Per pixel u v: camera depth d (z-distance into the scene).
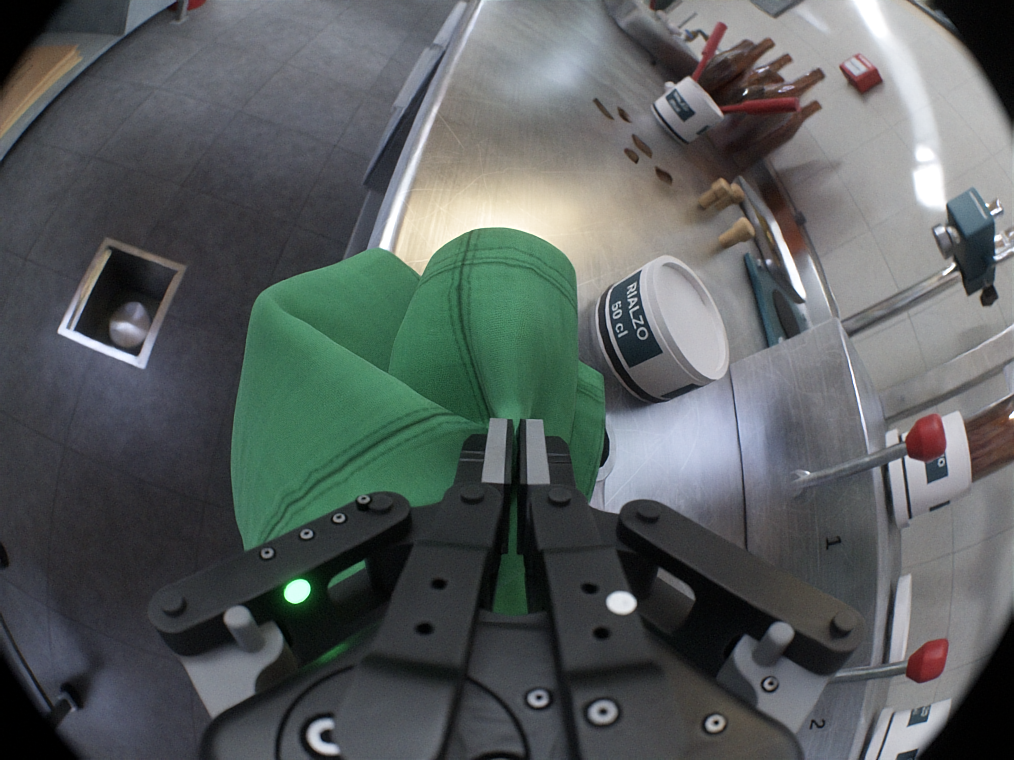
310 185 1.208
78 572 0.518
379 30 1.714
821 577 0.212
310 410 0.127
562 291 0.154
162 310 0.845
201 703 0.573
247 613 0.053
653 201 0.374
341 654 0.051
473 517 0.083
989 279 0.261
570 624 0.052
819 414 0.257
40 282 0.616
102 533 0.598
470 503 0.087
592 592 0.060
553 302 0.148
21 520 0.447
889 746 0.113
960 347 0.375
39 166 0.614
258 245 1.052
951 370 0.273
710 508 0.261
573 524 0.081
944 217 0.407
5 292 0.526
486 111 0.273
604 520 0.089
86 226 0.734
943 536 0.330
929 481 0.209
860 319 0.450
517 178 0.261
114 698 0.429
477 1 0.376
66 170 0.692
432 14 2.075
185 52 1.033
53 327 0.632
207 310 0.919
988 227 0.202
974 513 0.287
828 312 0.619
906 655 0.295
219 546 0.766
